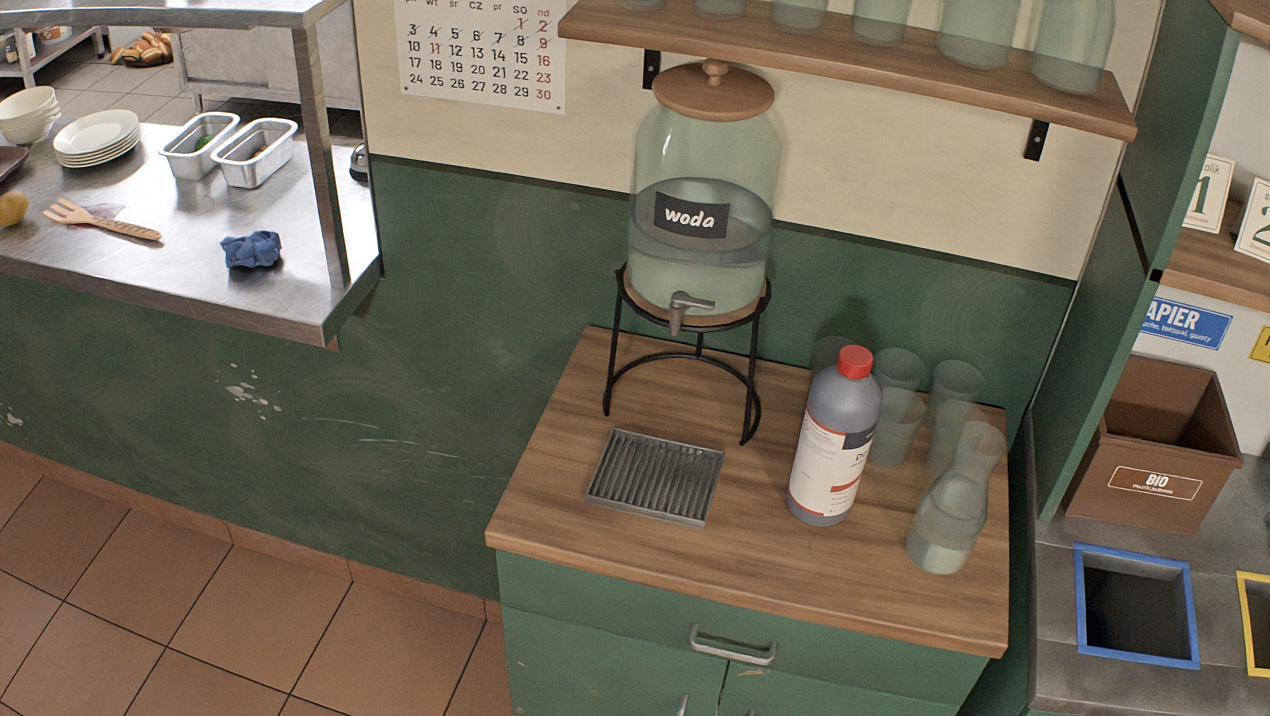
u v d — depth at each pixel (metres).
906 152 1.165
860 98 1.138
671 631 1.197
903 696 1.170
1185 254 0.925
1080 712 0.970
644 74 1.180
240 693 1.910
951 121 1.122
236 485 2.059
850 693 1.187
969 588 1.107
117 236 1.538
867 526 1.181
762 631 1.147
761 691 1.234
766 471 1.249
